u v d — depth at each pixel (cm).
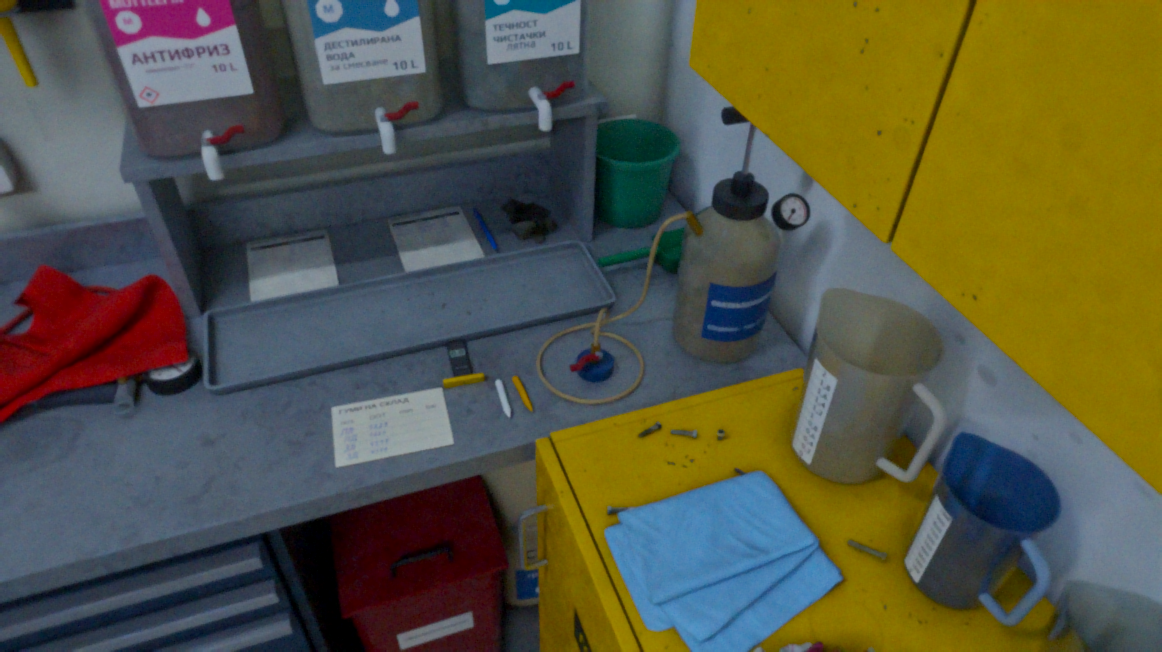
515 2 101.6
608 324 121.2
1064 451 78.9
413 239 136.0
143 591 99.7
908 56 45.9
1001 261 42.7
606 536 87.9
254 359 113.1
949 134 44.2
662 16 138.0
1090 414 39.4
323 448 101.7
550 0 103.1
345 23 96.0
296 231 136.9
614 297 123.0
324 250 133.0
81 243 125.1
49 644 103.2
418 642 148.5
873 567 86.1
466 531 144.9
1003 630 81.0
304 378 111.0
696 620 79.3
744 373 113.9
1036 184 39.5
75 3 106.7
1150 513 71.4
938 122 44.8
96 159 120.5
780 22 57.1
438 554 137.7
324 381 110.6
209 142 95.5
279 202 132.3
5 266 123.3
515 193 147.6
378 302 123.3
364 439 102.6
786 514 87.6
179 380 107.1
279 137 105.5
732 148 128.7
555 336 117.9
